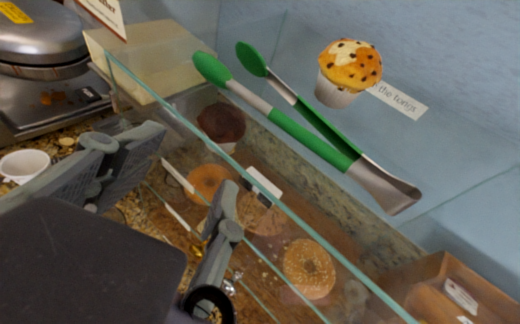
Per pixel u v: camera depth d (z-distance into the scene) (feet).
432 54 1.388
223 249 0.385
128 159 0.413
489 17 1.218
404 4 1.362
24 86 2.339
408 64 1.473
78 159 0.325
